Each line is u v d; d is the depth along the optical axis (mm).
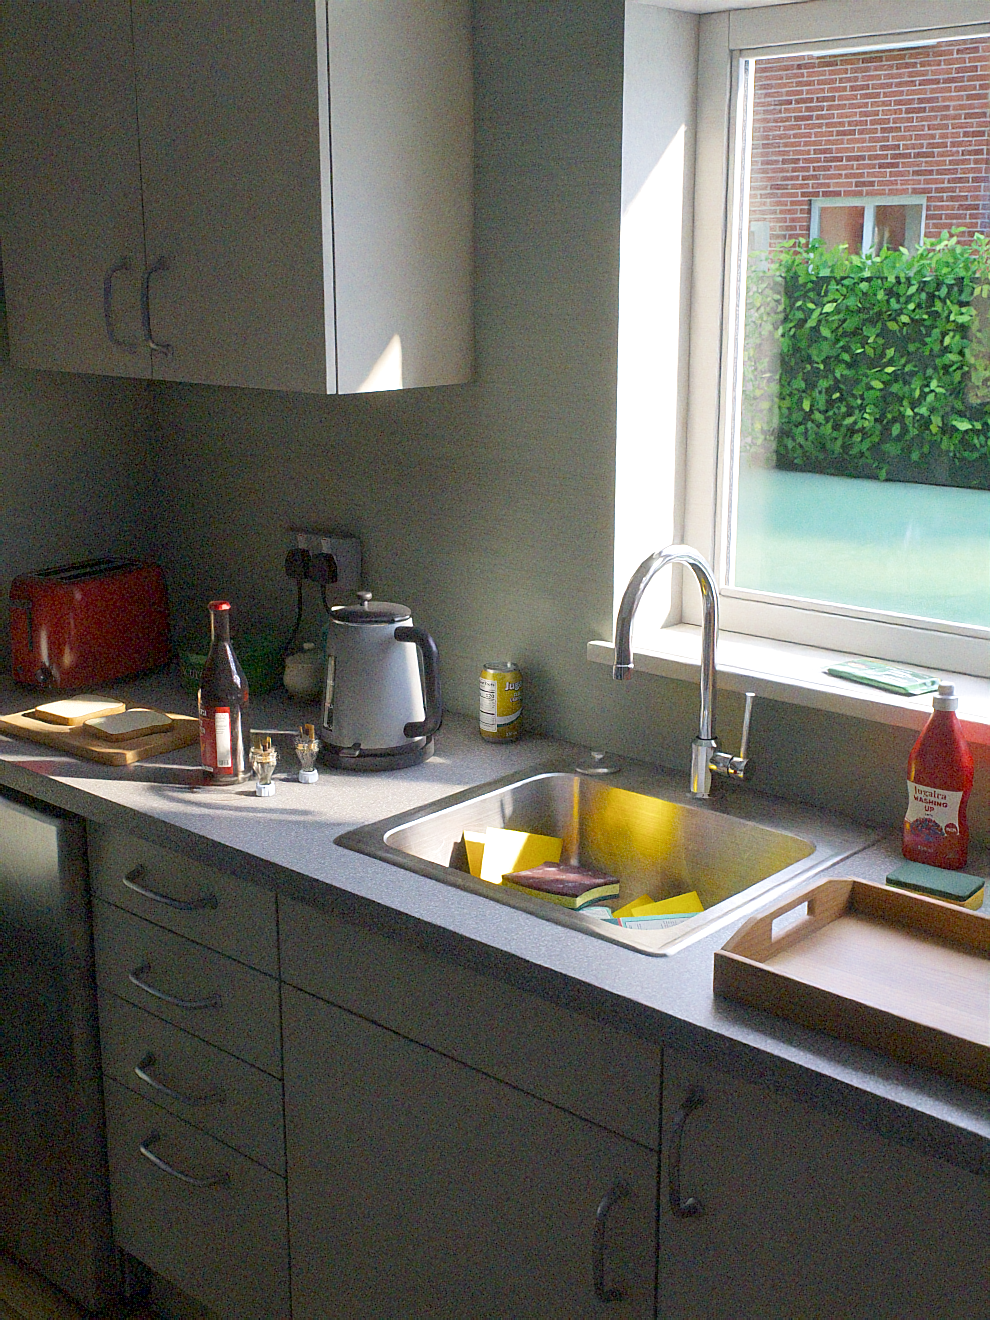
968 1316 1423
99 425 2881
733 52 2198
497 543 2425
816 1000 1500
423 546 2535
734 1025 1518
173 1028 2219
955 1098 1389
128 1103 2338
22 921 2370
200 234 2294
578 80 2165
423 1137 1893
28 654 2654
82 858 2288
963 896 1744
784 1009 1528
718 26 2197
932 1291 1444
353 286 2179
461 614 2506
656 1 2100
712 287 2281
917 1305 1458
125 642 2707
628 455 2261
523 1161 1782
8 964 2423
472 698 2524
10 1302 2544
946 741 1867
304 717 2525
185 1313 2464
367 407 2562
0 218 2631
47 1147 2446
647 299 2234
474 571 2469
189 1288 2317
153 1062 2265
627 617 1941
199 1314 2437
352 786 2198
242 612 2881
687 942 1693
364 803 2130
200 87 2235
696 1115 1595
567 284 2242
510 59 2237
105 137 2401
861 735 2056
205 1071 2184
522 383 2332
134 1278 2496
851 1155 1476
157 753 2335
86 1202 2403
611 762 2268
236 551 2860
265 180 2180
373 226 2188
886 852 1954
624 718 2319
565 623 2362
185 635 3012
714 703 2114
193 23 2219
